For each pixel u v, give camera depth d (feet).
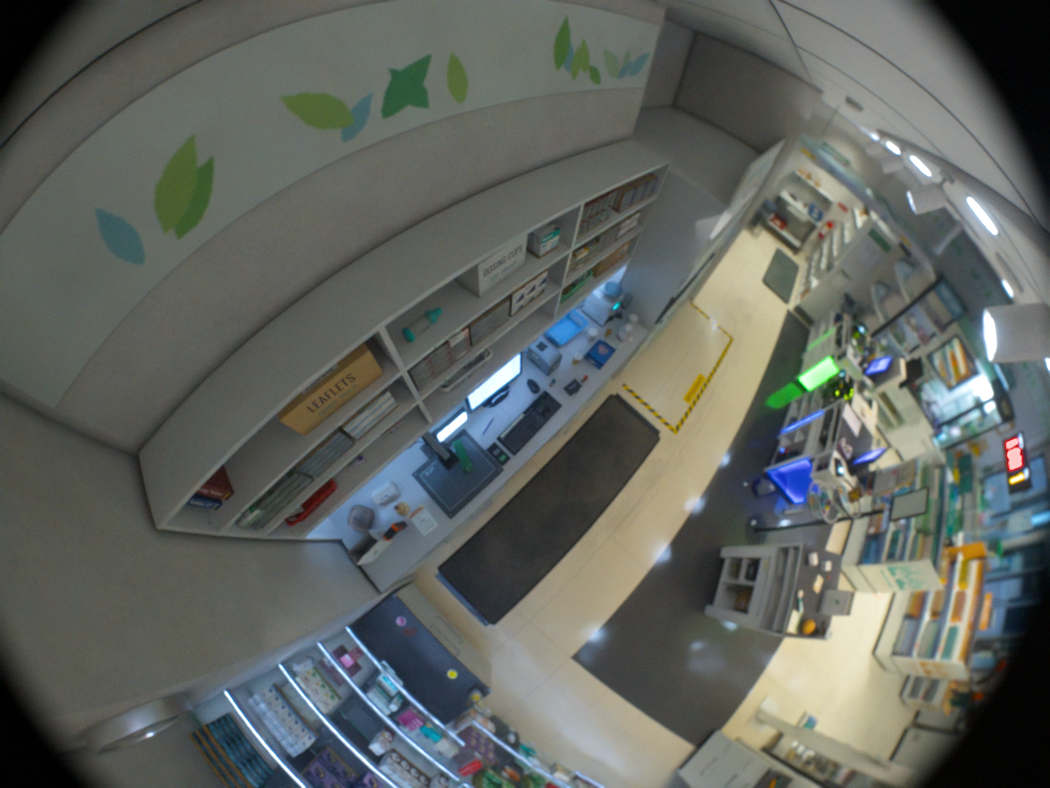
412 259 2.749
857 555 6.240
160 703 0.684
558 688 6.188
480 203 3.161
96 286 0.960
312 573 3.569
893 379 5.723
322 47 1.126
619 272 6.851
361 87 1.544
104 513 1.129
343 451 3.473
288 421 2.473
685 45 4.853
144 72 0.474
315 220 2.154
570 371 6.837
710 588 7.260
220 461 1.892
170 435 1.925
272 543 3.252
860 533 6.735
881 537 6.161
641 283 6.747
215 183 1.313
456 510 5.516
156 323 1.523
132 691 0.500
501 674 6.386
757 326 11.598
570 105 3.014
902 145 1.505
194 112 0.884
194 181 1.186
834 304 10.064
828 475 5.629
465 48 1.734
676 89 6.359
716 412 9.753
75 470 1.008
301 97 1.321
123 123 0.572
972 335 3.874
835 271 9.203
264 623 2.058
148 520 1.568
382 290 2.581
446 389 4.515
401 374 3.174
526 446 6.109
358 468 4.283
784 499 8.331
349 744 2.016
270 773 1.082
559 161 3.713
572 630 6.947
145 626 0.920
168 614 1.175
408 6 1.188
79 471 1.046
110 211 0.815
